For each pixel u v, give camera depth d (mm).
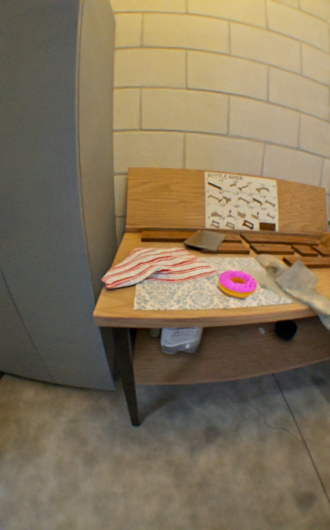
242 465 580
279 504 385
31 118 396
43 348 775
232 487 496
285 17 520
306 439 619
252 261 649
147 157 906
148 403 919
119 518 394
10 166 447
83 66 380
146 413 864
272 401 867
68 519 360
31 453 581
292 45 597
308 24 516
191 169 904
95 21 370
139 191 906
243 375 876
